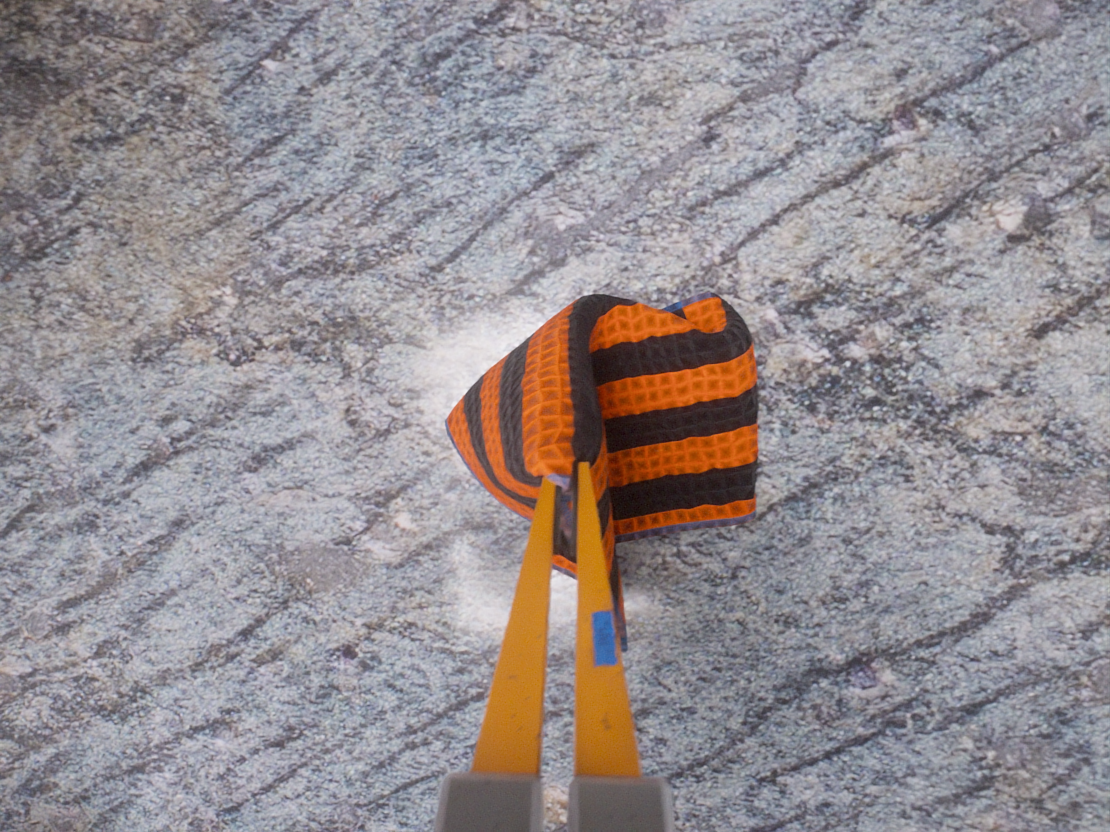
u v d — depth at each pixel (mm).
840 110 283
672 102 290
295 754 331
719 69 287
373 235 309
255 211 315
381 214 308
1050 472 282
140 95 318
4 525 341
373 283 311
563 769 316
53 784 348
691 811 310
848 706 299
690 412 282
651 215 294
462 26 298
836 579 295
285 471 322
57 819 349
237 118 313
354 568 321
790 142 286
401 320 310
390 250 309
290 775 332
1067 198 275
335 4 304
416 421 313
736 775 306
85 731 344
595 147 295
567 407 196
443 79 301
